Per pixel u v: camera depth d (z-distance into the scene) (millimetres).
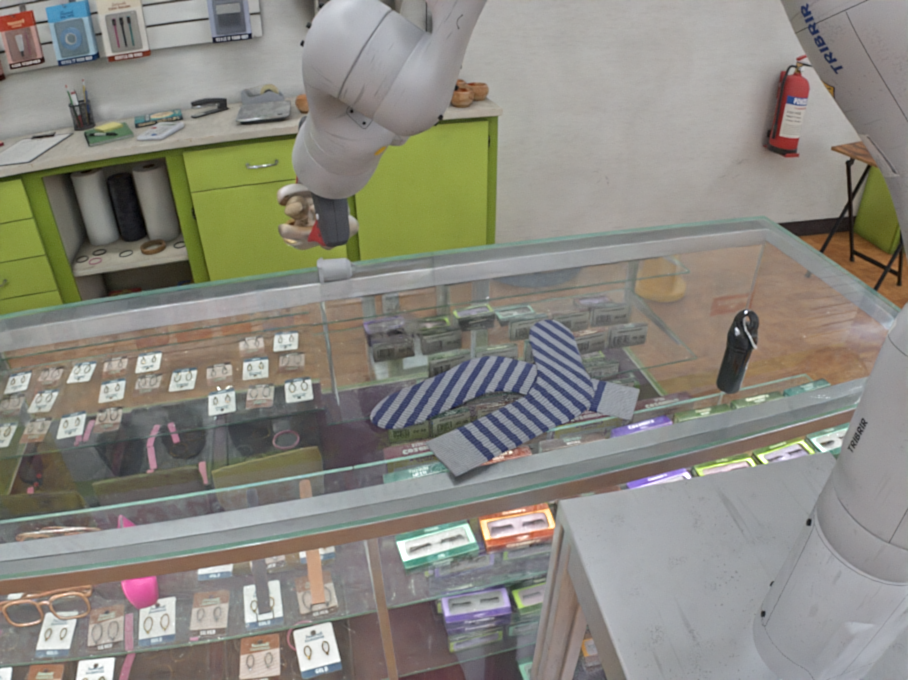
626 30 2511
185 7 2032
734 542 531
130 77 2125
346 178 522
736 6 2556
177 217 2457
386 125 413
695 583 498
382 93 389
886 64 253
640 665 439
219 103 2166
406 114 397
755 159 3037
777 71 2786
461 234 2368
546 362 810
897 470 302
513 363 813
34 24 1848
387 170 2156
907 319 279
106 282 2517
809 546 380
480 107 2128
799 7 271
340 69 381
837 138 3095
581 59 2538
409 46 381
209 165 1982
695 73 2695
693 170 2981
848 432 331
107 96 2136
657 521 555
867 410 312
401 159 2147
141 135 1916
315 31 375
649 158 2883
